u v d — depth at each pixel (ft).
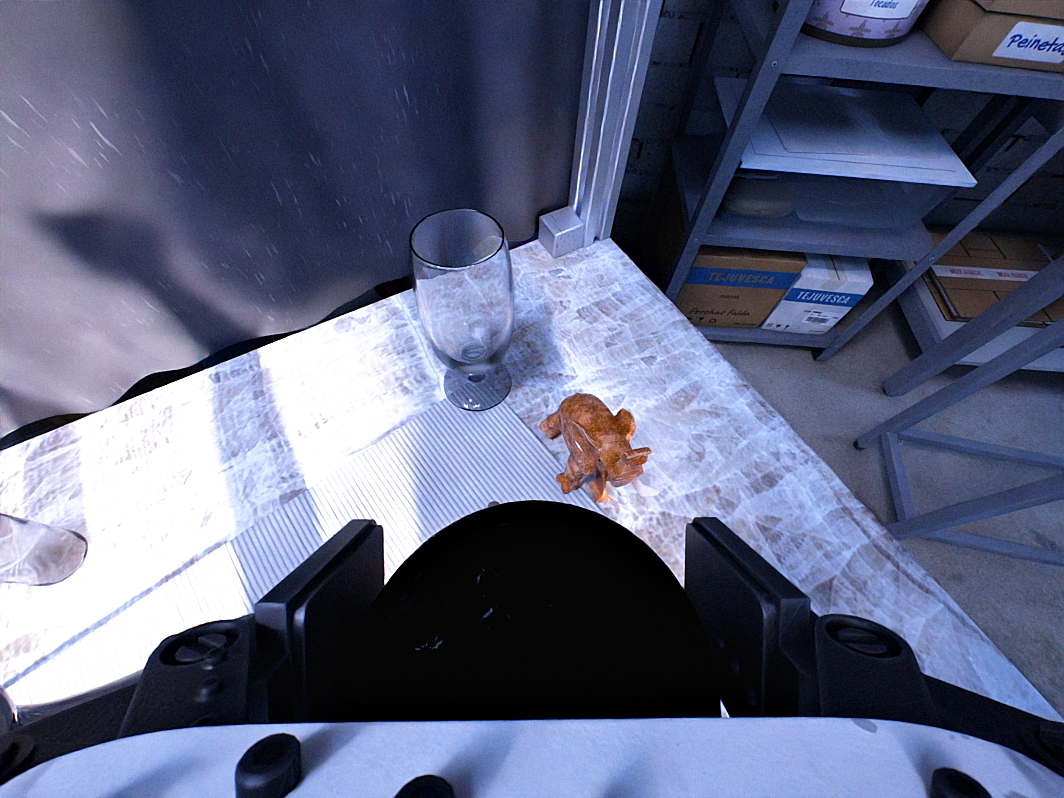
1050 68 2.308
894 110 3.346
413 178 1.245
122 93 0.781
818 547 1.124
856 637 0.211
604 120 1.238
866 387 4.537
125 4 0.708
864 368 4.663
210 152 0.925
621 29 1.049
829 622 0.221
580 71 1.262
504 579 0.292
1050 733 0.164
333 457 1.194
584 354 1.407
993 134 3.190
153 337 1.189
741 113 2.546
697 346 1.443
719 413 1.316
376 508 1.119
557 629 0.283
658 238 4.873
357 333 1.412
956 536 3.334
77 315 1.066
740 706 0.256
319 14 0.880
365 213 1.285
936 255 3.353
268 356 1.353
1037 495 2.484
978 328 3.538
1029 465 4.150
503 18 1.050
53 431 1.196
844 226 3.462
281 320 1.352
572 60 1.229
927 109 3.901
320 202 1.175
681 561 1.093
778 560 1.103
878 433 3.876
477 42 1.092
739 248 3.695
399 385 1.319
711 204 3.085
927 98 3.563
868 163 2.966
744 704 0.251
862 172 2.912
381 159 1.178
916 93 3.630
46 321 1.033
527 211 1.560
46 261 0.930
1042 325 4.080
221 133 0.920
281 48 0.895
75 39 0.704
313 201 1.158
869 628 0.217
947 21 2.353
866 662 0.189
